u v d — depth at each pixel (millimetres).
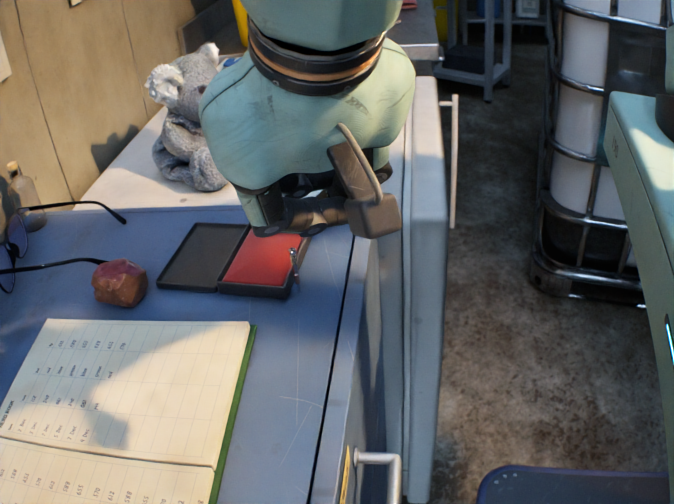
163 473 371
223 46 1287
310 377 452
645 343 1559
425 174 801
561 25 1359
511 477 1011
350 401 433
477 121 2890
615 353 1548
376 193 236
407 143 911
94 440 396
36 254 637
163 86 747
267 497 366
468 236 2082
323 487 366
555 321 1687
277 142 256
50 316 539
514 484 998
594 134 1409
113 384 443
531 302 1768
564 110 1462
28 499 349
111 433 401
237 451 399
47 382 447
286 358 471
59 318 536
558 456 1304
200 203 786
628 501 913
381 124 275
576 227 1608
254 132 251
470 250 2014
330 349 475
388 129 282
